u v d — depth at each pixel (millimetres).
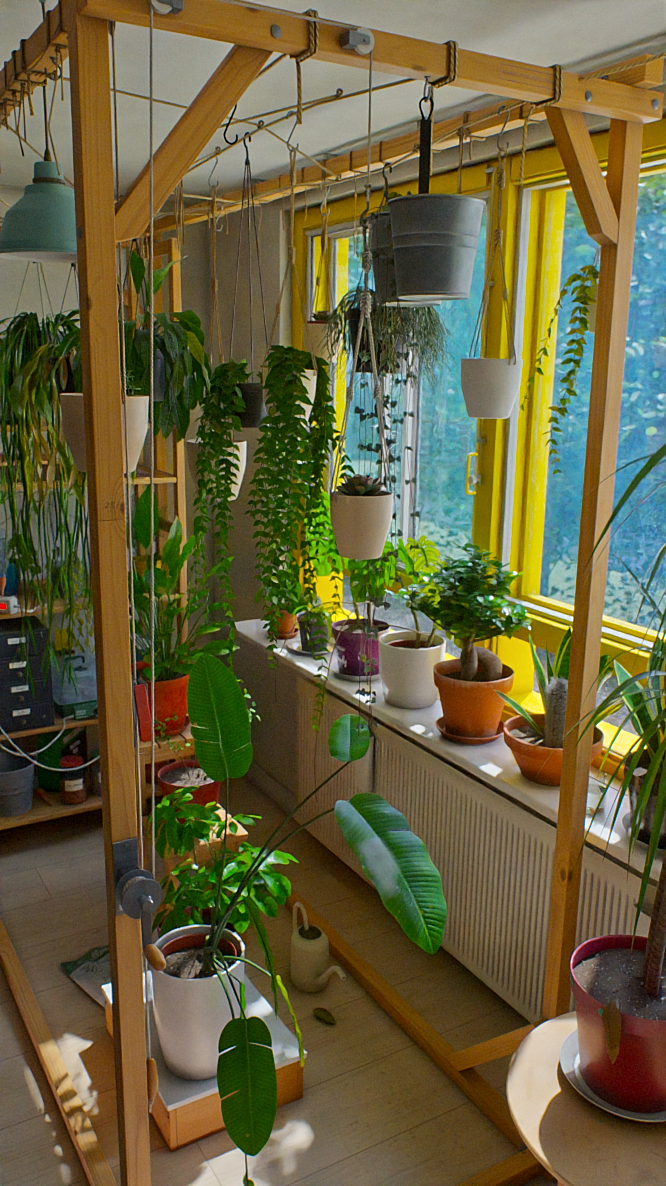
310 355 2075
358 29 1385
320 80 2239
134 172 3374
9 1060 2574
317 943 2855
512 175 2518
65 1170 2226
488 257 2644
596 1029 1632
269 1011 2575
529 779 2416
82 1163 2229
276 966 2997
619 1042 1565
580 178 1741
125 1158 1684
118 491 1418
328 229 3370
